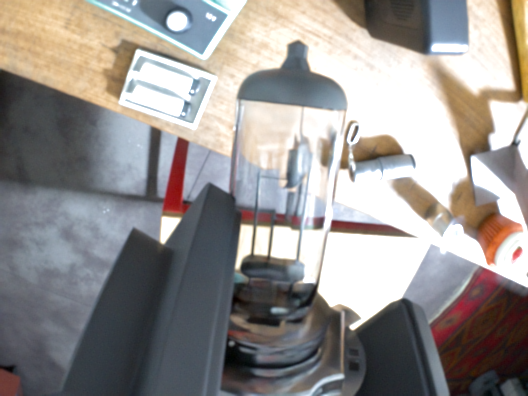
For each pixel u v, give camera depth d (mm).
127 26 251
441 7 177
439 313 2012
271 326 59
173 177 598
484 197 386
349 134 326
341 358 59
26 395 2056
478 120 338
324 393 54
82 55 255
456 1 175
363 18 273
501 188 370
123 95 271
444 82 312
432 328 2102
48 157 1183
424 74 306
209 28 224
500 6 272
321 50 285
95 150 1206
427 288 1866
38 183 1227
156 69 260
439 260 1761
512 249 360
